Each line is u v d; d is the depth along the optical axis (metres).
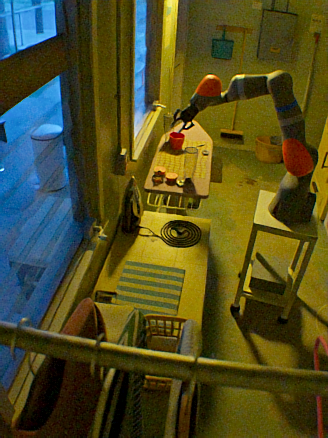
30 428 0.491
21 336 0.393
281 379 0.368
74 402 0.586
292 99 1.816
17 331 0.390
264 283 2.396
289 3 3.545
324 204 3.367
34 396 0.480
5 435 0.823
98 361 0.384
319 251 3.128
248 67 4.026
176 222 1.871
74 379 0.589
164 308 1.419
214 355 2.269
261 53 3.803
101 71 1.250
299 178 2.031
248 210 3.566
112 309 1.225
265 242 3.191
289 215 2.081
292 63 3.916
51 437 0.506
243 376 0.371
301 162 1.871
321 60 3.838
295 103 1.832
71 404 0.574
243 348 2.319
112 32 1.297
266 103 4.239
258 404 2.005
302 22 3.637
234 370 0.375
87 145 1.296
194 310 1.432
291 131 1.879
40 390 0.516
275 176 4.138
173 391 0.516
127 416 0.551
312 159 1.893
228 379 0.372
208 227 1.859
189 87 4.269
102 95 1.306
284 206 2.079
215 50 3.945
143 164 2.357
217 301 2.631
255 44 3.863
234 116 4.333
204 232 1.825
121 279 1.529
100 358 0.384
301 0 3.504
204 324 2.462
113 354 0.384
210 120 4.473
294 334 2.418
